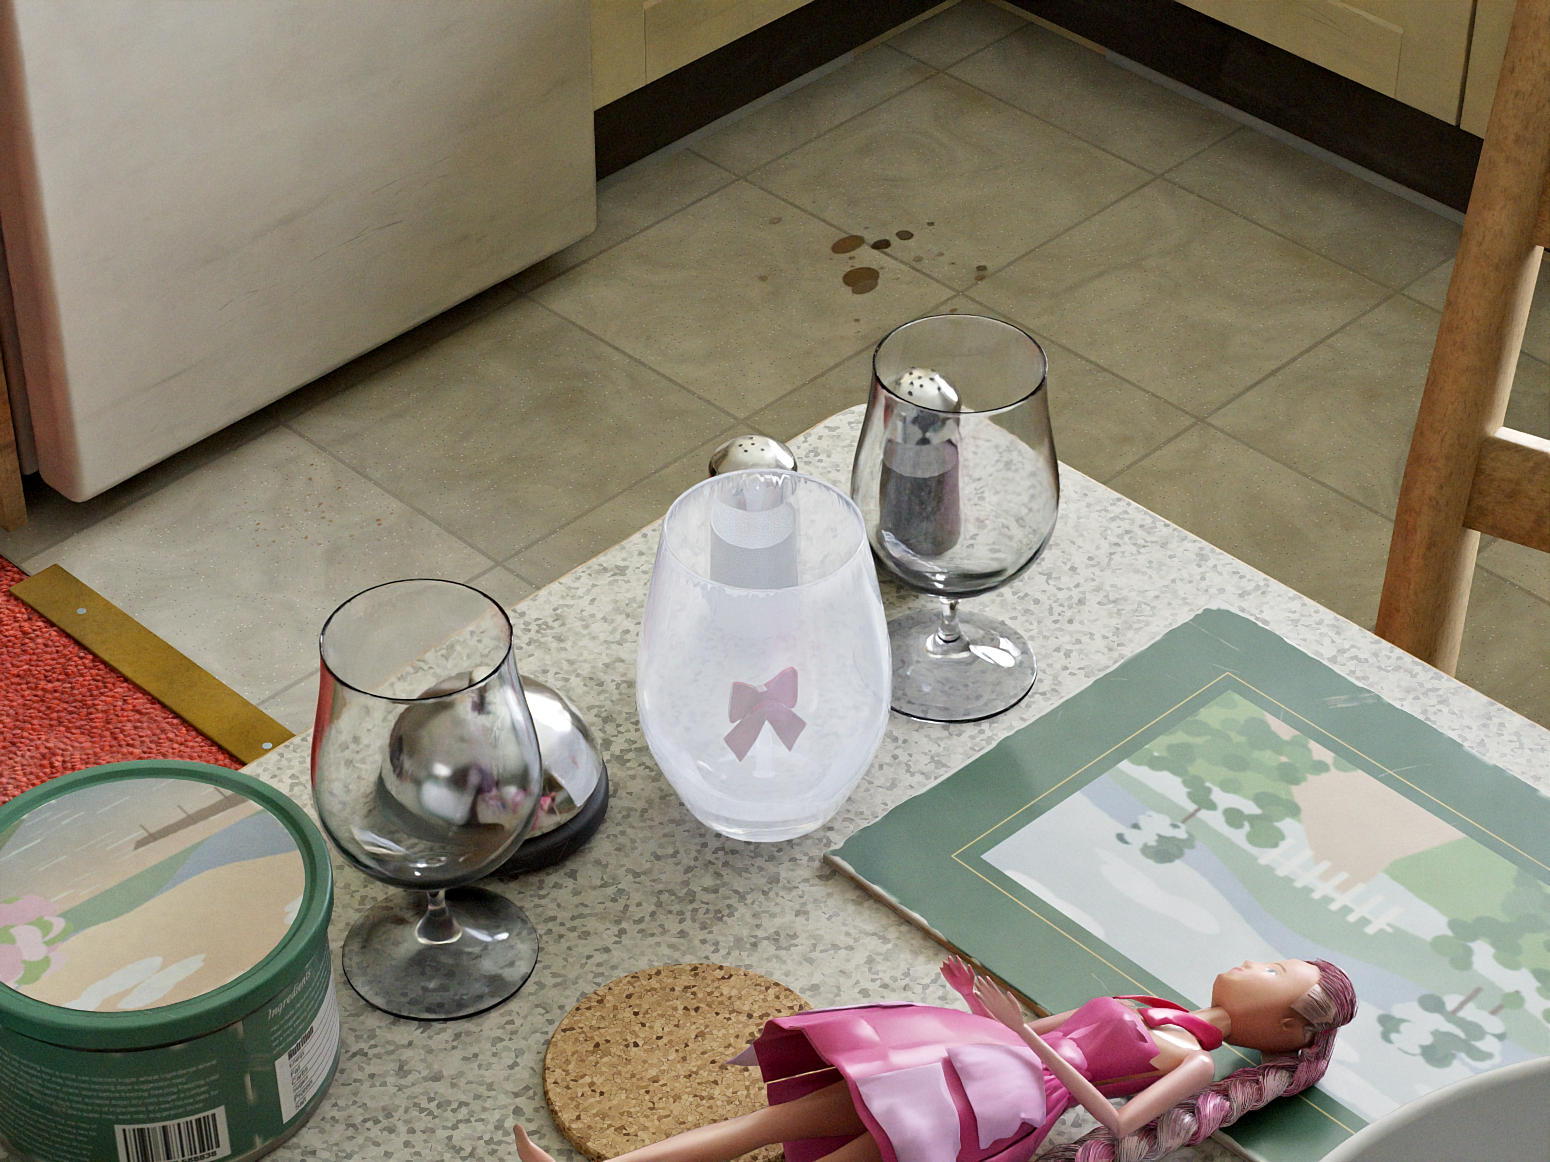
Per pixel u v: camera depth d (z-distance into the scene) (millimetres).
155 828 1193
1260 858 1289
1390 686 1372
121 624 2573
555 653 1387
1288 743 1339
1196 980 1240
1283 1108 1193
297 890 1170
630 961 1254
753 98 3127
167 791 1208
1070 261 2949
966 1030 1134
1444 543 1672
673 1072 1204
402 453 2739
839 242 2970
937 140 3098
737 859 1295
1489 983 1239
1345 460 2734
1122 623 1401
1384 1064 1209
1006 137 3102
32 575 2621
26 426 2632
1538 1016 1227
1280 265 2945
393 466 2726
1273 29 2959
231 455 2737
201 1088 1147
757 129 3112
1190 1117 1162
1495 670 2537
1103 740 1340
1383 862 1287
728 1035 1217
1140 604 1411
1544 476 1648
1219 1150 1184
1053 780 1322
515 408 2786
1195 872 1283
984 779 1322
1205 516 2678
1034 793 1316
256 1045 1152
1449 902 1271
